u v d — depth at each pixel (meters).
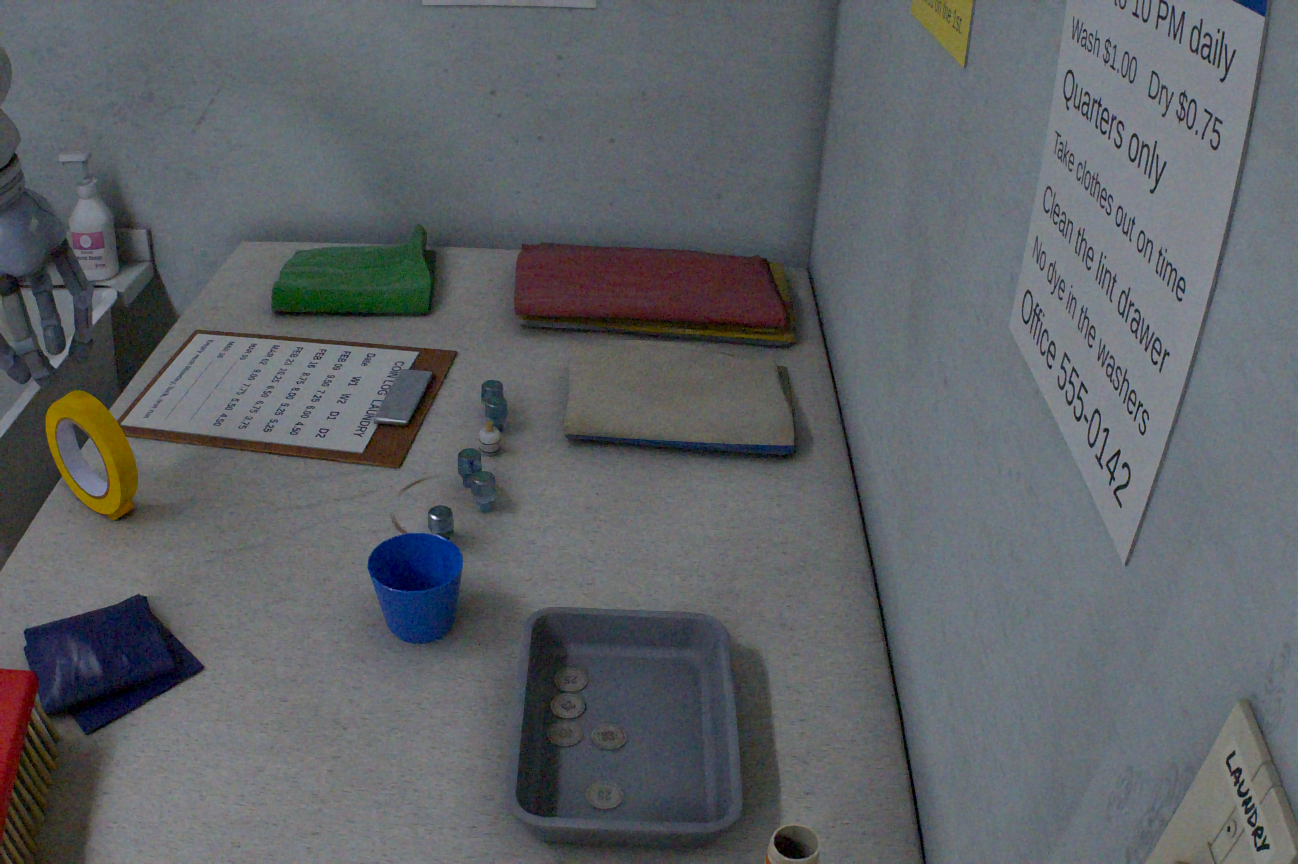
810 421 1.151
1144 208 0.437
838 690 0.830
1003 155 0.648
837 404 1.186
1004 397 0.634
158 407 1.094
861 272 1.110
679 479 1.052
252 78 1.371
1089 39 0.494
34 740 0.668
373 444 1.064
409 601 0.810
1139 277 0.443
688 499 1.026
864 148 1.117
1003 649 0.600
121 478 0.899
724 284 1.351
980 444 0.677
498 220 1.481
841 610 0.908
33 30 1.312
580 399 1.111
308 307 1.276
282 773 0.723
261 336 1.234
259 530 0.946
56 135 1.404
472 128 1.412
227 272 1.382
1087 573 0.489
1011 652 0.586
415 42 1.349
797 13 1.320
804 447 1.110
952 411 0.747
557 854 0.689
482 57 1.360
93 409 0.888
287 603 0.871
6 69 0.710
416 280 1.332
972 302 0.710
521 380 1.187
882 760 0.771
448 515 0.929
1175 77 0.399
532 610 0.888
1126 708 0.428
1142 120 0.436
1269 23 0.318
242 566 0.904
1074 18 0.513
